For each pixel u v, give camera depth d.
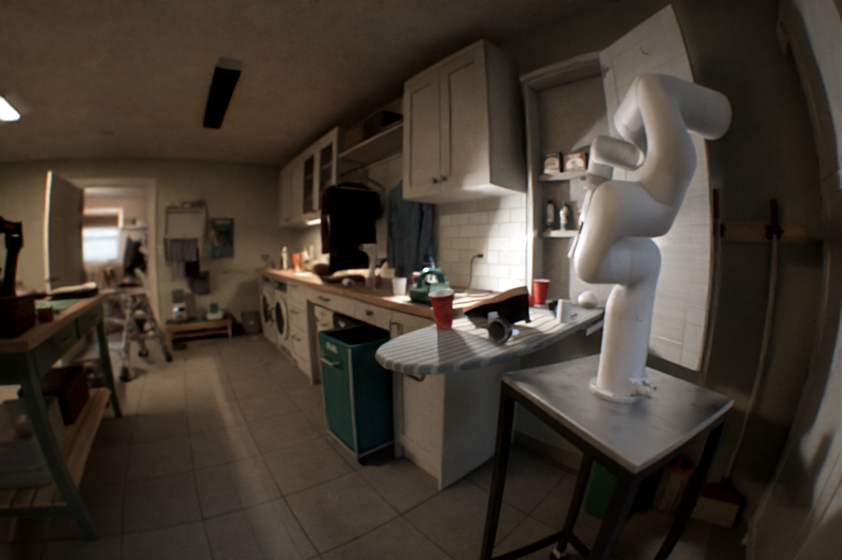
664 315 0.885
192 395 2.096
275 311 3.259
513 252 1.692
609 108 1.072
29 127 1.393
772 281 0.713
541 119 1.483
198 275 3.503
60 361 1.900
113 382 1.541
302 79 2.011
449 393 1.308
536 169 1.473
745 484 0.726
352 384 1.445
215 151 3.386
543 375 0.662
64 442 0.849
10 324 0.503
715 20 0.726
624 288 0.527
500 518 1.124
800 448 0.447
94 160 2.645
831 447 0.284
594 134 1.279
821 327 0.493
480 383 1.448
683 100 0.341
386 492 1.318
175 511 0.949
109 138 2.282
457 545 0.989
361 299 1.684
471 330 0.942
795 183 0.634
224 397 2.150
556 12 1.250
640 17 0.989
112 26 0.911
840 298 0.391
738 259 0.855
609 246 0.459
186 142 2.919
